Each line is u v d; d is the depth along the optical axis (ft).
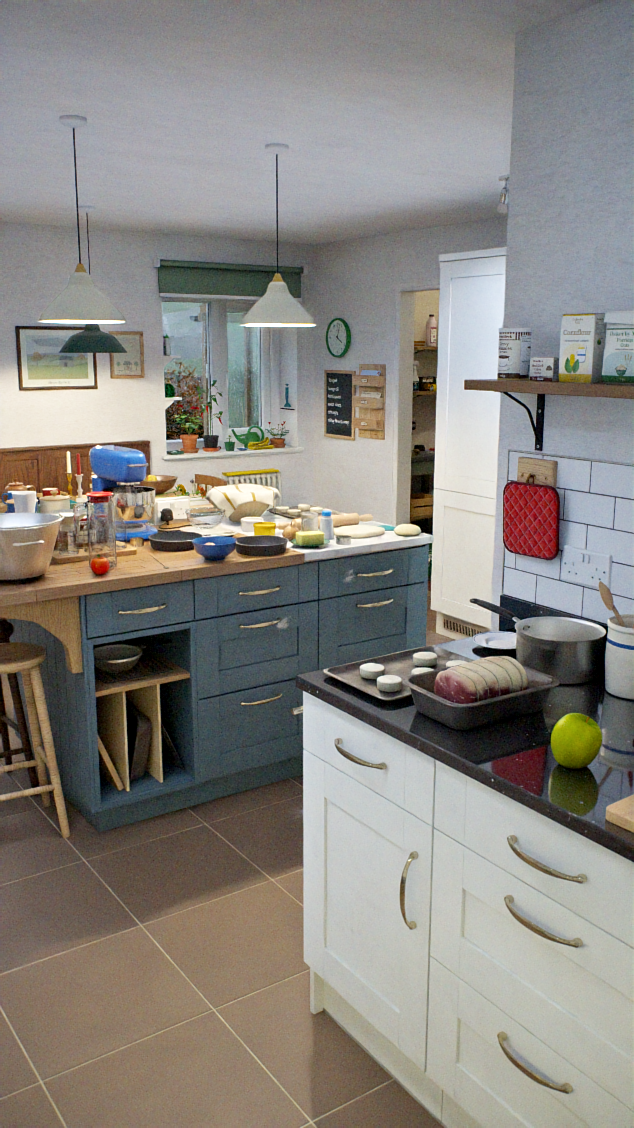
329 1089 7.335
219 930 9.328
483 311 16.759
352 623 12.497
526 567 8.323
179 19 7.481
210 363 23.822
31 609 10.099
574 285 7.579
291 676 12.071
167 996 8.377
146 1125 6.990
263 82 9.258
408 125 11.034
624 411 7.334
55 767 10.911
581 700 6.957
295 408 24.511
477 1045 6.329
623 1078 5.280
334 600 12.234
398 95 9.719
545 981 5.729
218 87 9.442
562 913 5.511
